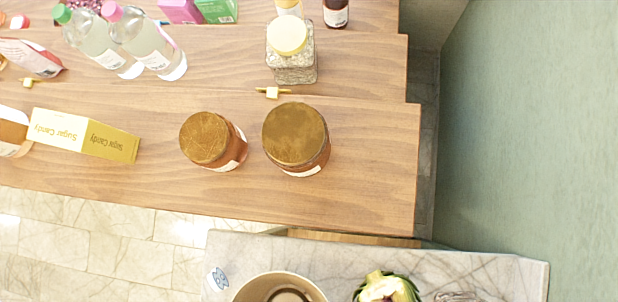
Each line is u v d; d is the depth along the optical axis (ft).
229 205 2.163
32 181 2.313
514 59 2.449
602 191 1.415
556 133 1.852
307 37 2.459
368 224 2.075
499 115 2.686
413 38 4.537
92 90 2.354
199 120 1.829
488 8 2.986
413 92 4.996
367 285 2.060
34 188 2.304
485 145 2.943
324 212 2.107
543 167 1.970
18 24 3.781
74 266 5.114
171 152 2.240
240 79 2.886
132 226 5.111
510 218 2.346
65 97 2.370
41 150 2.336
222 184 2.183
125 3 3.763
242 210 2.152
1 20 3.871
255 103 2.231
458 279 2.106
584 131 1.588
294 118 1.691
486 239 2.725
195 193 2.191
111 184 2.251
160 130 2.266
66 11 2.094
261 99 2.231
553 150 1.872
